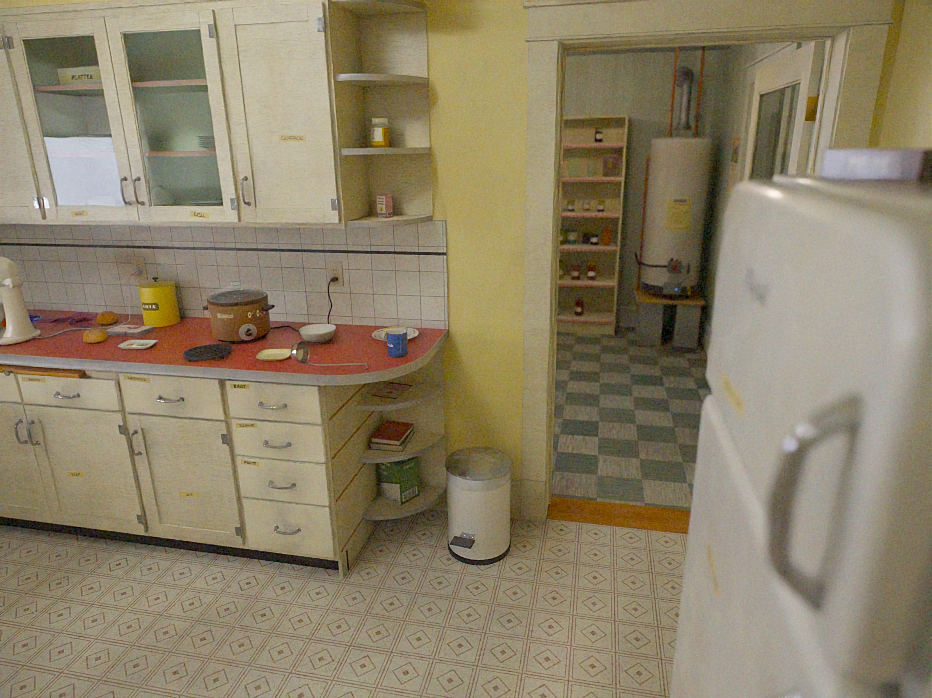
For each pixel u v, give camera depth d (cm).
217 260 285.5
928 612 51.9
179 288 294.3
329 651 216.4
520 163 244.7
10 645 221.1
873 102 212.2
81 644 221.1
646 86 531.0
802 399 65.4
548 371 267.6
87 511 267.4
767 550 57.1
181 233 285.1
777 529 55.5
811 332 63.8
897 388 46.4
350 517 256.8
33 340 264.1
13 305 257.2
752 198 92.0
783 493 54.3
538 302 258.4
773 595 71.7
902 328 45.7
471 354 273.9
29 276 310.6
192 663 212.2
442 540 276.4
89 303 307.9
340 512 246.1
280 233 274.7
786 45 325.1
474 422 283.8
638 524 286.0
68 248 300.7
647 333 535.3
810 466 62.0
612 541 274.0
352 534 260.0
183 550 272.1
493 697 197.5
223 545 258.4
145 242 290.6
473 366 275.5
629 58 527.2
